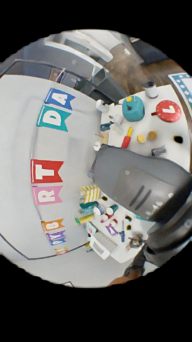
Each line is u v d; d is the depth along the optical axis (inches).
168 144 9.31
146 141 13.88
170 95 5.85
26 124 13.65
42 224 9.27
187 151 5.49
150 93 9.11
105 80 19.87
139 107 11.64
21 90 9.30
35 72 33.03
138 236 8.78
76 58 27.26
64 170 22.19
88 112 25.19
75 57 25.56
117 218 17.46
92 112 26.33
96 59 81.94
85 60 30.41
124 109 14.82
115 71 47.11
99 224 23.22
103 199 22.52
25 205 14.18
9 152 11.61
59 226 11.82
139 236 8.68
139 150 15.47
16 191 12.84
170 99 6.34
